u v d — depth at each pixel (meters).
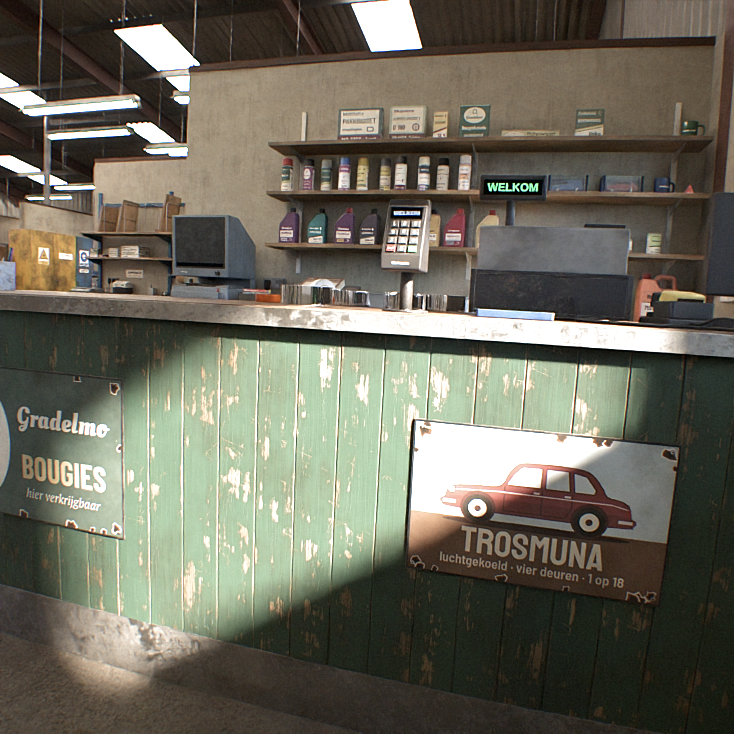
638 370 1.020
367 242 3.234
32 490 1.424
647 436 1.027
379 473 1.173
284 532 1.245
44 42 9.964
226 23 9.880
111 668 1.407
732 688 1.027
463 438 1.114
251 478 1.253
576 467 1.062
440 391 1.121
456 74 3.163
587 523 1.067
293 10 8.973
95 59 11.419
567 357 1.051
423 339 1.120
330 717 1.261
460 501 1.128
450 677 1.176
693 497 1.016
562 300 1.269
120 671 1.398
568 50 2.994
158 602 1.358
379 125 3.155
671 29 3.786
